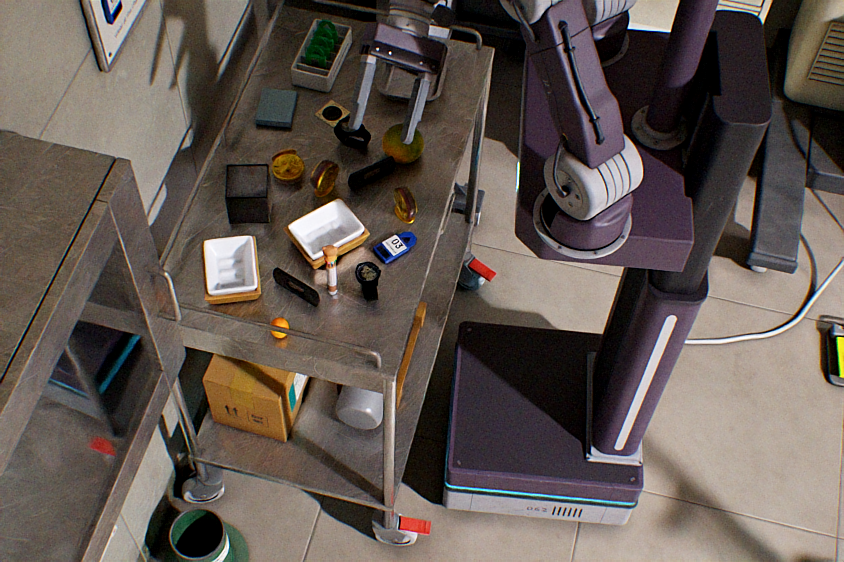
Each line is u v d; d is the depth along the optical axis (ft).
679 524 8.866
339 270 6.740
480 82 7.589
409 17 5.394
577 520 8.715
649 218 5.588
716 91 6.174
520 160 5.827
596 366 8.419
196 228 6.879
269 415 7.923
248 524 8.777
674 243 5.531
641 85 6.070
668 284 6.432
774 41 10.904
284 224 6.912
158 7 6.370
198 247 6.804
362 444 8.241
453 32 11.726
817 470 9.145
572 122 4.996
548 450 8.309
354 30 7.823
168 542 8.681
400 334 6.511
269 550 8.668
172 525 8.172
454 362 9.010
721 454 9.202
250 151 7.217
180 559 8.177
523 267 10.152
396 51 5.412
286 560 8.629
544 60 4.947
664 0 8.869
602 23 5.956
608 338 7.947
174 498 8.865
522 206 5.611
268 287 6.662
